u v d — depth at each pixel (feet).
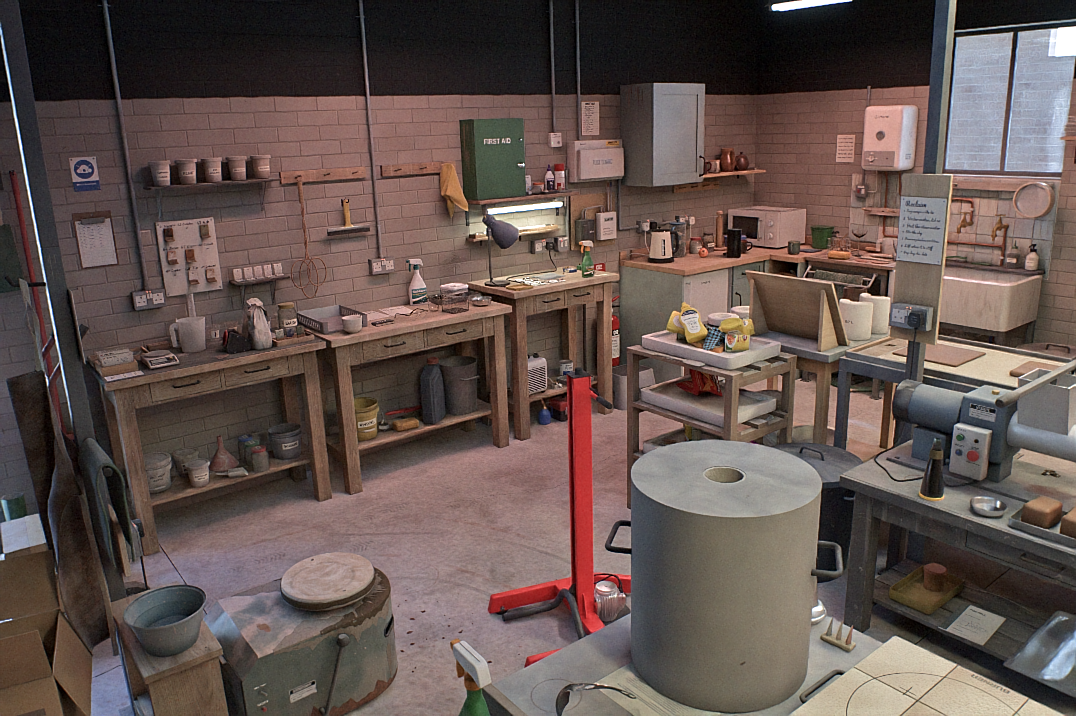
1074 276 15.703
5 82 11.024
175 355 12.480
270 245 13.787
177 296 13.011
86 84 11.639
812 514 4.584
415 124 15.011
